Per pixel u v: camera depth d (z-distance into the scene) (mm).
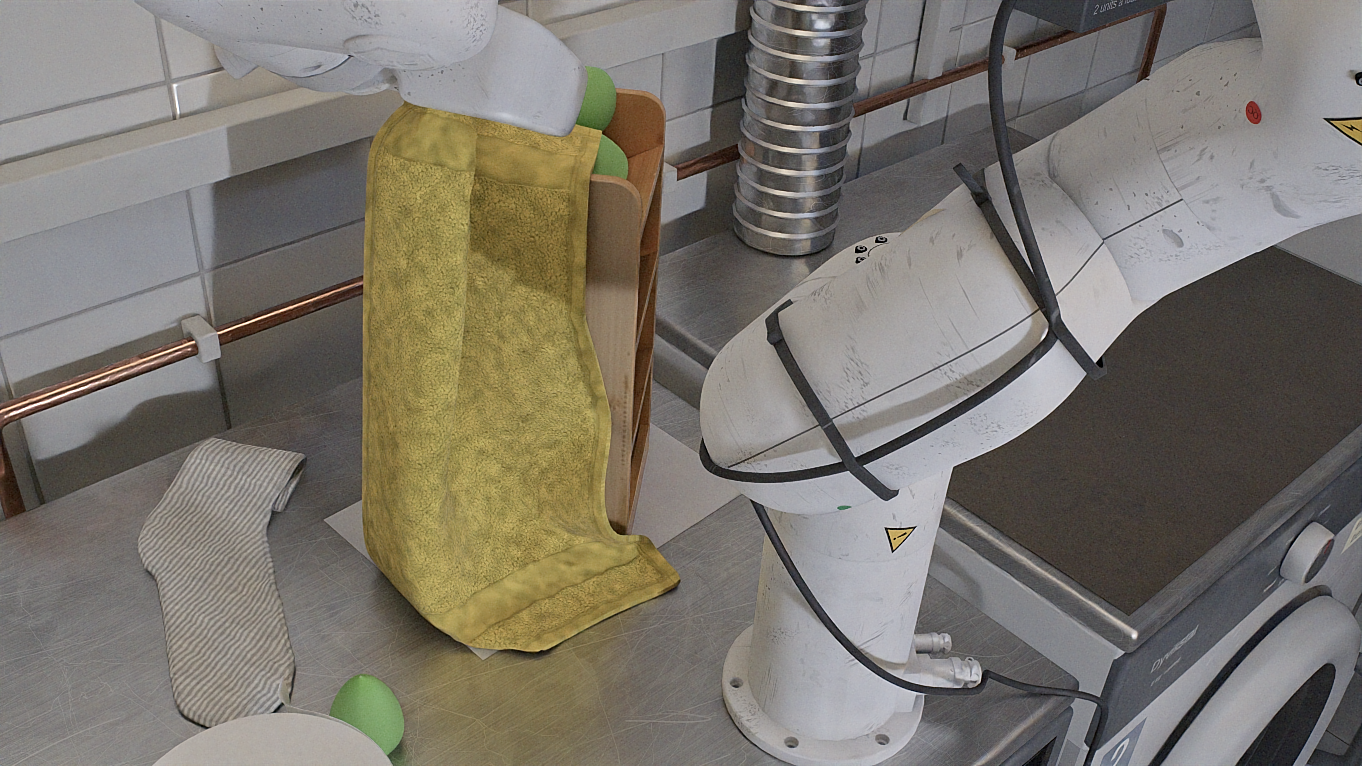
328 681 821
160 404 1034
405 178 748
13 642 831
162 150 897
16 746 767
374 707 749
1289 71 440
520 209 755
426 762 776
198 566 884
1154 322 1214
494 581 873
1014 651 874
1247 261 1318
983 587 987
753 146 1228
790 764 790
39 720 783
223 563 886
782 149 1208
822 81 1170
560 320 780
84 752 767
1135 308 560
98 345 974
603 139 815
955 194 557
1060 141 562
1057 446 1055
